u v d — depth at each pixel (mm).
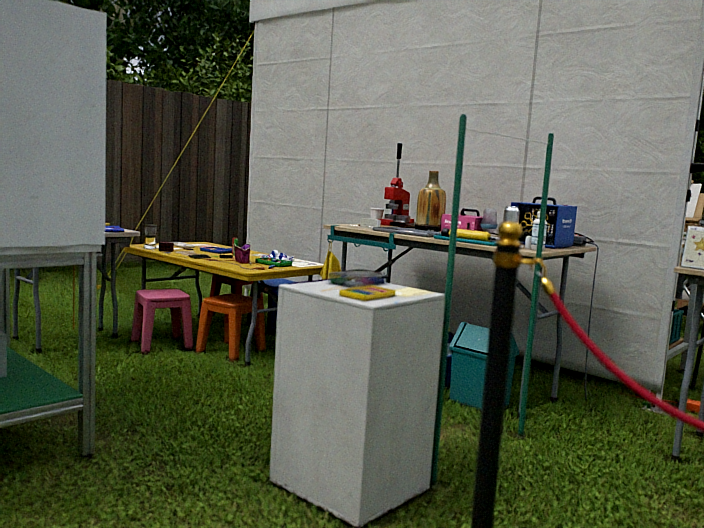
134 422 2481
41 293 4622
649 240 2943
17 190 1855
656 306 2940
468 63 3512
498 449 1390
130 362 3201
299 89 4391
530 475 2203
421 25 3701
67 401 2067
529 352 2514
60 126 1903
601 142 3062
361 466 1786
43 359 3125
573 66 3129
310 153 4357
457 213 1981
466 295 3606
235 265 3330
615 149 3021
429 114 3700
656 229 2921
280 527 1807
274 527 1803
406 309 1840
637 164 2959
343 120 4142
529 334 2507
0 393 2065
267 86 4605
